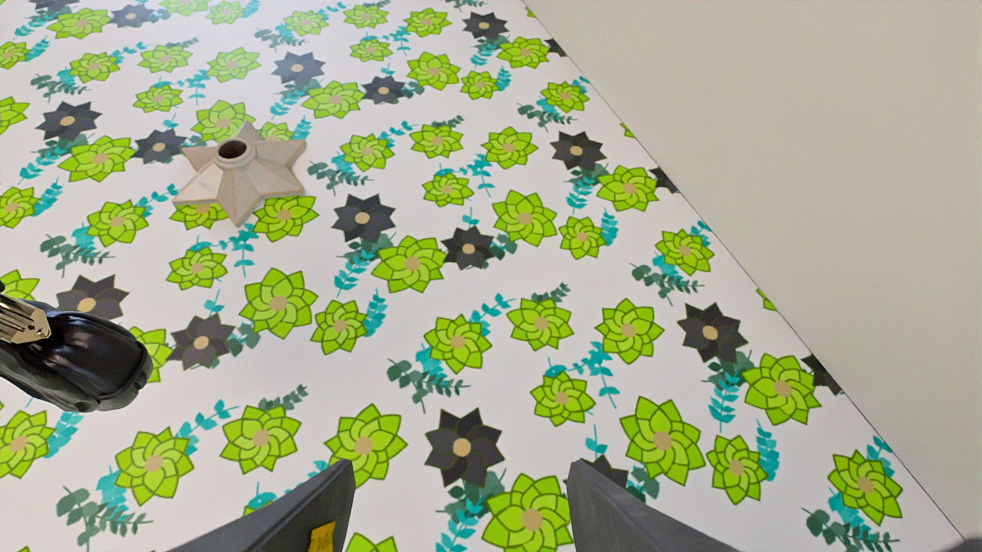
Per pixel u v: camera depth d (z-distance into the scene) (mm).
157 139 528
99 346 214
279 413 396
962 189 307
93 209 480
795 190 412
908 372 377
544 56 637
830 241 399
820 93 366
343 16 652
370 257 472
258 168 490
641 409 416
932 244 333
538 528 366
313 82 587
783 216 430
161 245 465
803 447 408
